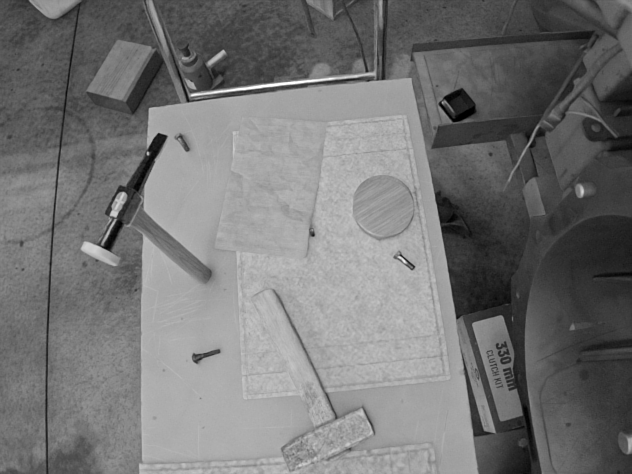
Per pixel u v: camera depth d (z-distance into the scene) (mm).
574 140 615
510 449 1363
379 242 793
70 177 1771
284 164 848
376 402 715
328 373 731
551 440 672
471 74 871
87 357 1545
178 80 959
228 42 1928
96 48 1971
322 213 816
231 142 873
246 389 730
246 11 1977
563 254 593
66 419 1482
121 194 495
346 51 1876
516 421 1285
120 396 1499
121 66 1803
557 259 604
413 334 742
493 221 1614
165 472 693
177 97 1854
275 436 707
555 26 1115
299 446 658
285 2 1981
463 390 712
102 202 1727
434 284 765
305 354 718
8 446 1459
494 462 1355
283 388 728
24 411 1496
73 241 1684
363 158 844
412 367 726
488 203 1636
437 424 698
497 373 1332
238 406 725
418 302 758
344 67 1851
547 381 697
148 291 792
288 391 726
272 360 742
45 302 1616
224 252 806
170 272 800
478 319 1385
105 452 1443
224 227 818
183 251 663
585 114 488
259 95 903
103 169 1771
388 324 750
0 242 1702
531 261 647
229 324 766
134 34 1980
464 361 1473
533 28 1870
